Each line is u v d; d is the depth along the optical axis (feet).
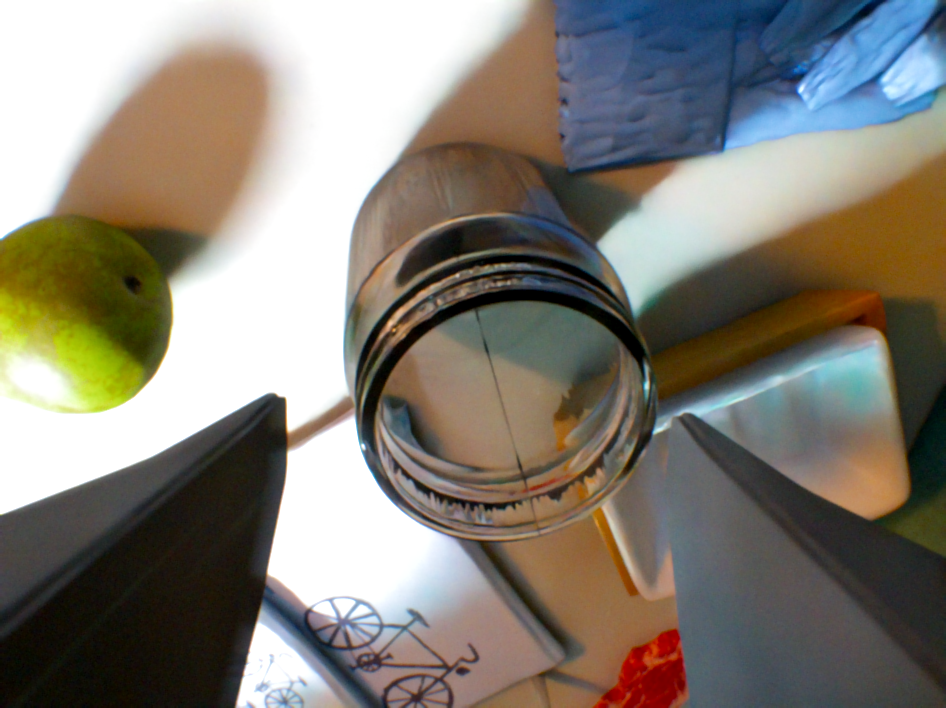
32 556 0.188
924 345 1.081
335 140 0.848
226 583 0.280
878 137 0.925
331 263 0.915
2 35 0.760
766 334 0.911
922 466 1.162
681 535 0.322
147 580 0.219
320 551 1.077
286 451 0.351
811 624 0.210
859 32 0.829
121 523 0.210
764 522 0.242
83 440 0.987
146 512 0.219
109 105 0.803
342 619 1.167
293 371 0.977
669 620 1.286
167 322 0.805
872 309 0.898
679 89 0.834
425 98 0.839
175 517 0.235
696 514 0.303
